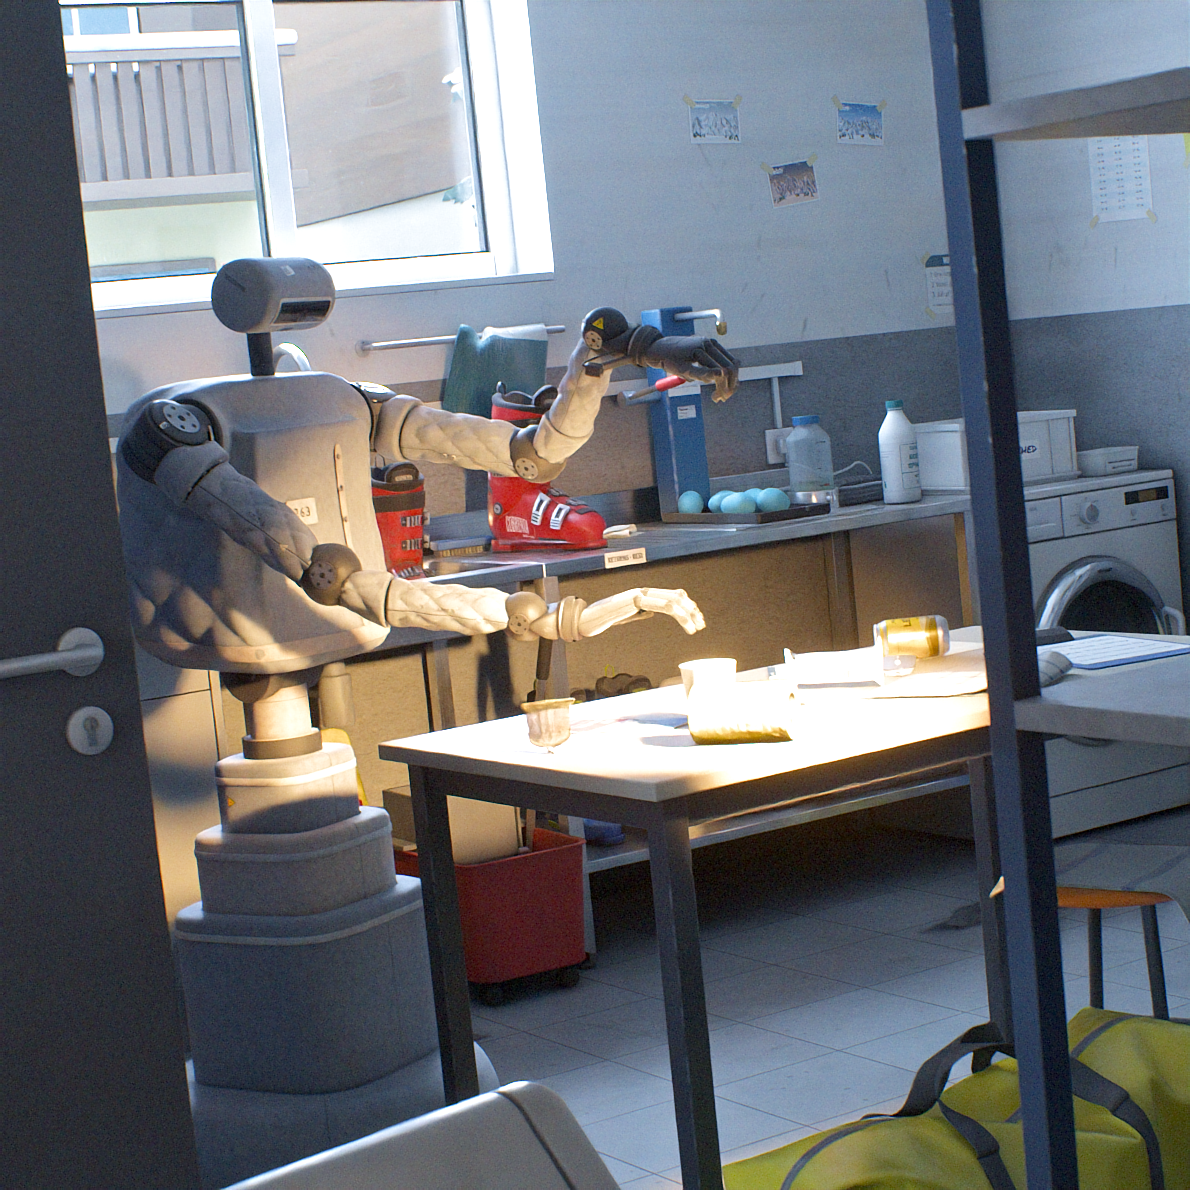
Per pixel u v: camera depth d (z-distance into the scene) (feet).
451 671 18.958
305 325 13.108
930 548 20.020
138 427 12.283
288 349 17.340
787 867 20.027
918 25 21.220
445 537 18.774
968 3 6.088
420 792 12.162
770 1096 14.045
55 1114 8.809
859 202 20.926
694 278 20.051
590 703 12.880
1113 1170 10.035
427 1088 12.933
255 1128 12.684
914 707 11.655
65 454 8.773
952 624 19.921
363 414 13.485
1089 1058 10.597
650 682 18.385
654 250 19.839
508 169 19.696
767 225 20.423
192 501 12.272
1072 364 21.300
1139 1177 10.127
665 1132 13.593
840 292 20.843
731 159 20.214
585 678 19.600
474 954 16.533
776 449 20.494
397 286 18.624
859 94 20.898
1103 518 19.964
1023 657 6.238
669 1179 12.813
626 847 17.726
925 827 20.553
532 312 19.254
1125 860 12.194
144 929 8.981
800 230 20.604
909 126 21.194
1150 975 11.738
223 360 17.892
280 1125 12.656
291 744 13.153
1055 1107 6.343
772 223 20.450
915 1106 10.082
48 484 8.742
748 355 20.353
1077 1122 10.296
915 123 21.228
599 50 19.514
